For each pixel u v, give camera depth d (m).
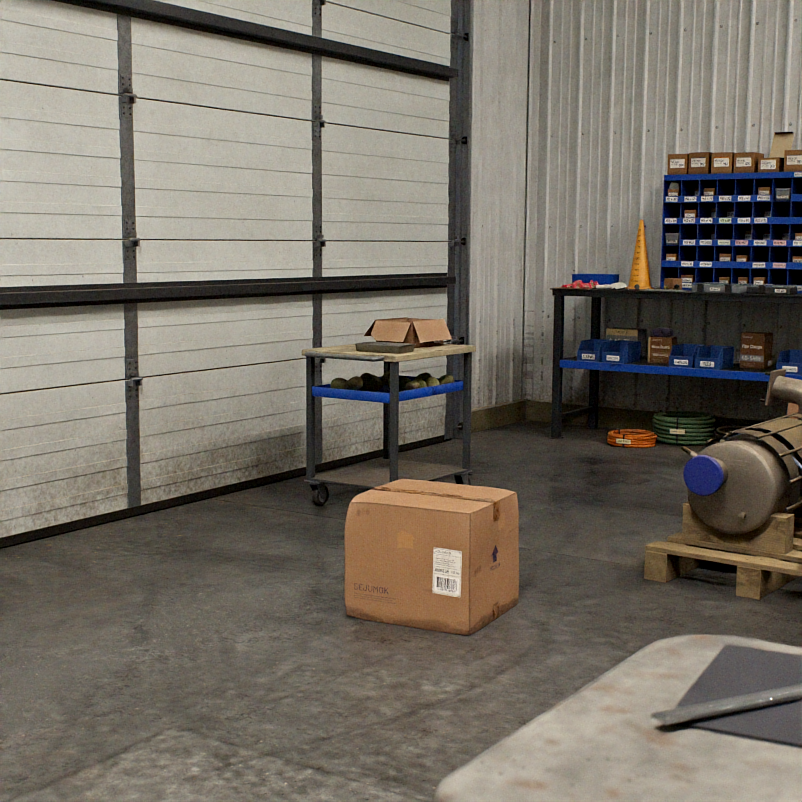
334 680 3.615
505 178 8.418
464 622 4.022
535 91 8.575
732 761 1.054
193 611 4.273
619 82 8.259
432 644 3.942
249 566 4.862
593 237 8.471
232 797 2.858
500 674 3.675
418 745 3.157
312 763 3.044
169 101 5.704
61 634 4.018
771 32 7.688
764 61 7.725
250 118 6.159
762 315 7.888
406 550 4.086
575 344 8.622
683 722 1.129
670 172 7.780
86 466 5.448
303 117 6.495
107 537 5.317
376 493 4.265
